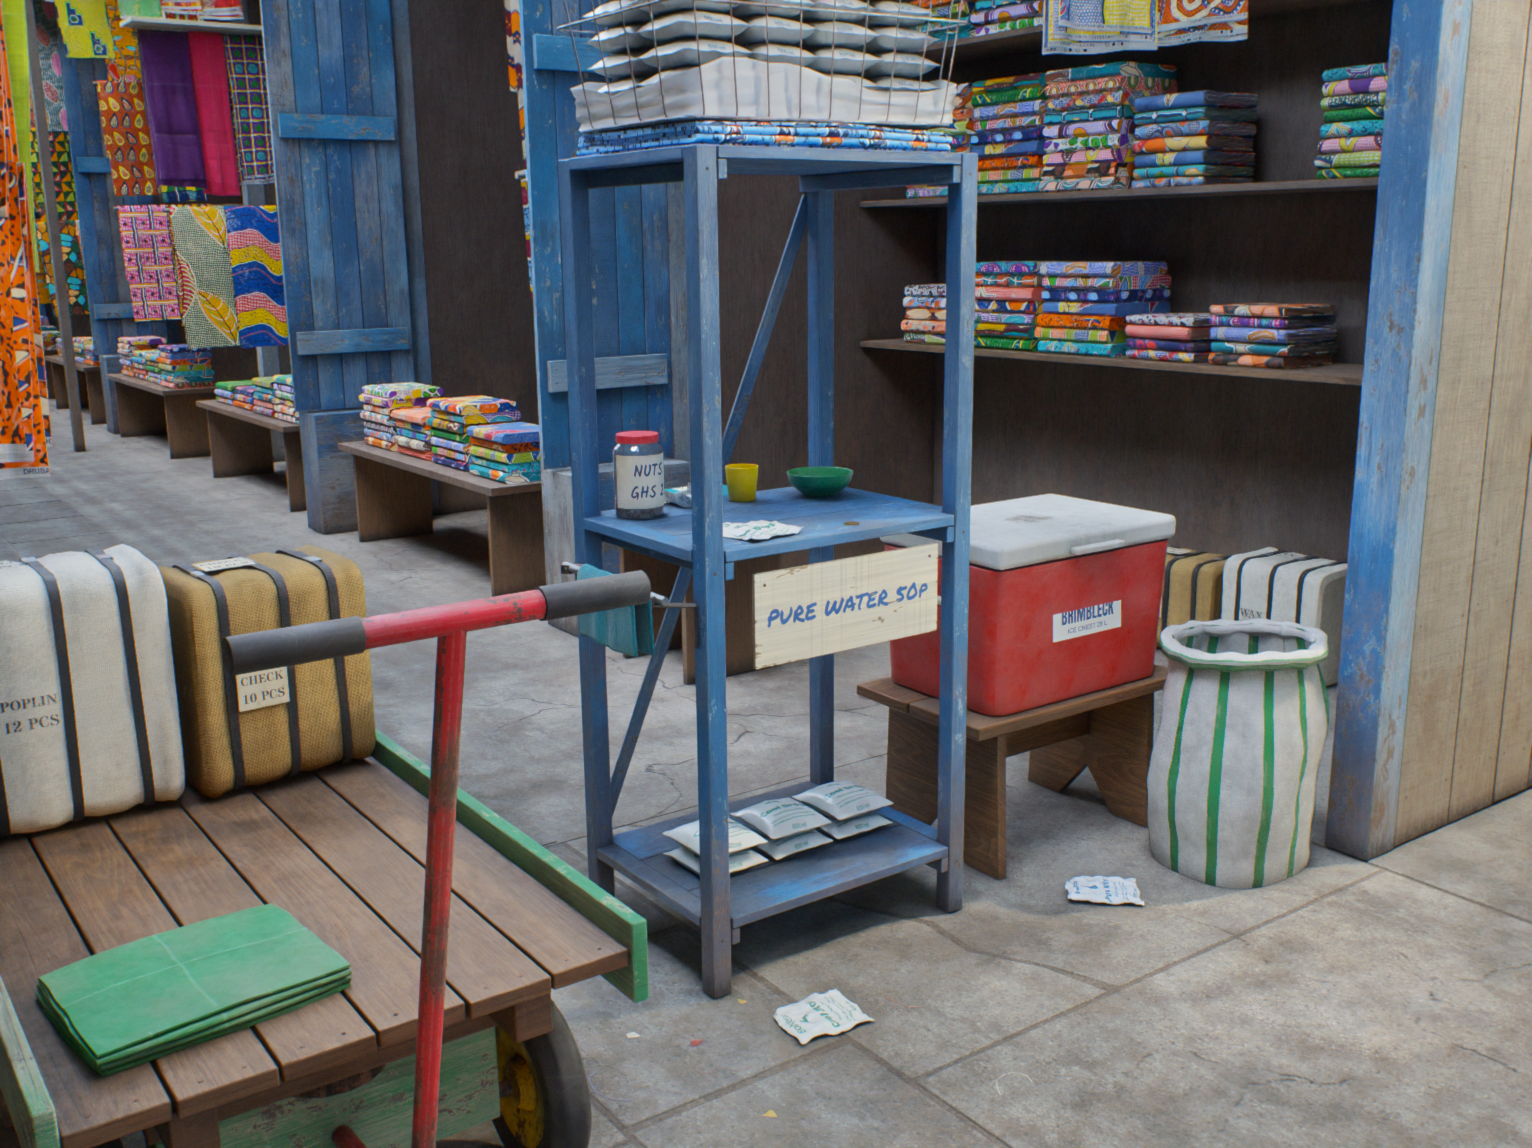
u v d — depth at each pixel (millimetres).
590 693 2682
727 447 2810
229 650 1157
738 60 2210
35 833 2192
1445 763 3095
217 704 2263
